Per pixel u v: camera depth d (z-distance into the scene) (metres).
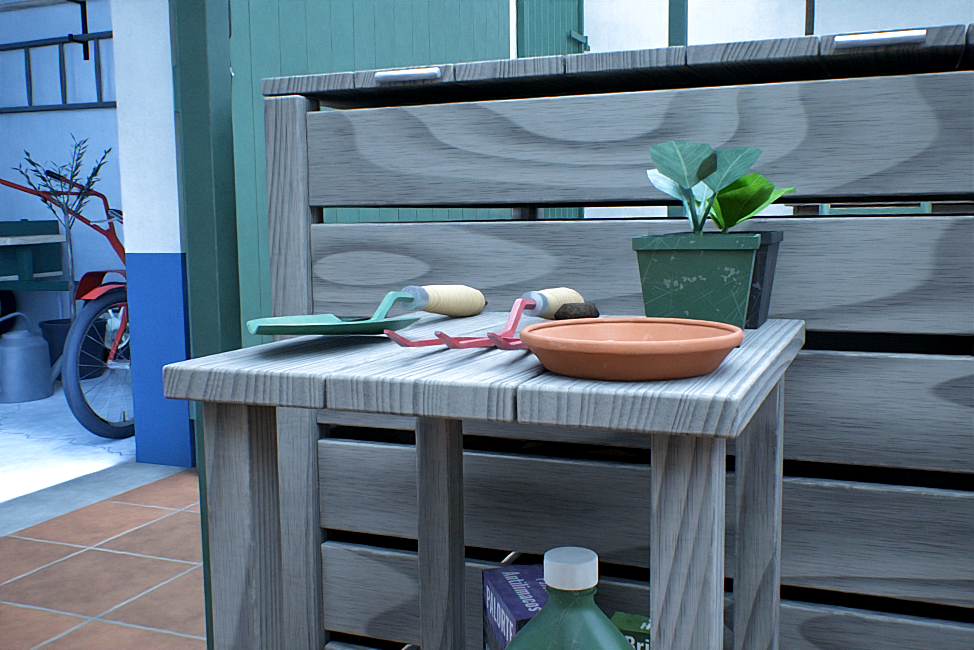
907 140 0.833
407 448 1.050
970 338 1.491
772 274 0.813
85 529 2.313
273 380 0.597
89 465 2.920
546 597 0.771
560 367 0.557
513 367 0.598
